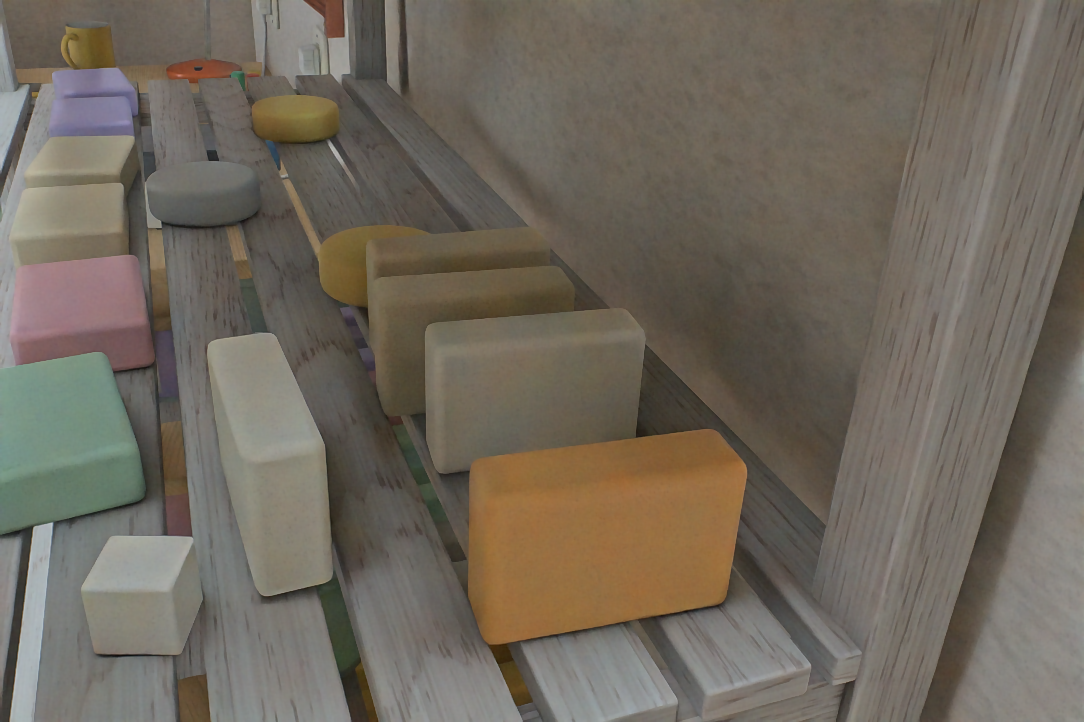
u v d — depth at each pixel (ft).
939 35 0.764
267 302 1.600
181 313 1.551
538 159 2.065
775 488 1.197
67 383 1.191
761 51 1.258
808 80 1.175
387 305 1.222
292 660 0.918
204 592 0.994
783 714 0.977
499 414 1.165
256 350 1.082
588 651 0.944
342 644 1.994
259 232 1.871
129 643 0.905
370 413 1.311
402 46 3.060
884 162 1.069
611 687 0.906
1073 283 0.861
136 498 1.109
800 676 0.941
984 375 0.827
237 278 1.681
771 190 1.277
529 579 0.910
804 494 1.295
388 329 1.236
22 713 1.915
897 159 1.049
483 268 1.393
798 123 1.204
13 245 1.609
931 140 0.786
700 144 1.432
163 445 2.238
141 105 2.868
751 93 1.292
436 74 2.731
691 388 1.554
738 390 1.420
